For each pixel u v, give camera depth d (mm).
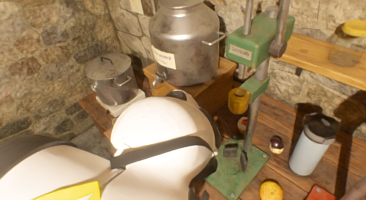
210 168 284
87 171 162
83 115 2053
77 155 179
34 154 169
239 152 845
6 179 150
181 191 178
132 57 1956
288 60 713
